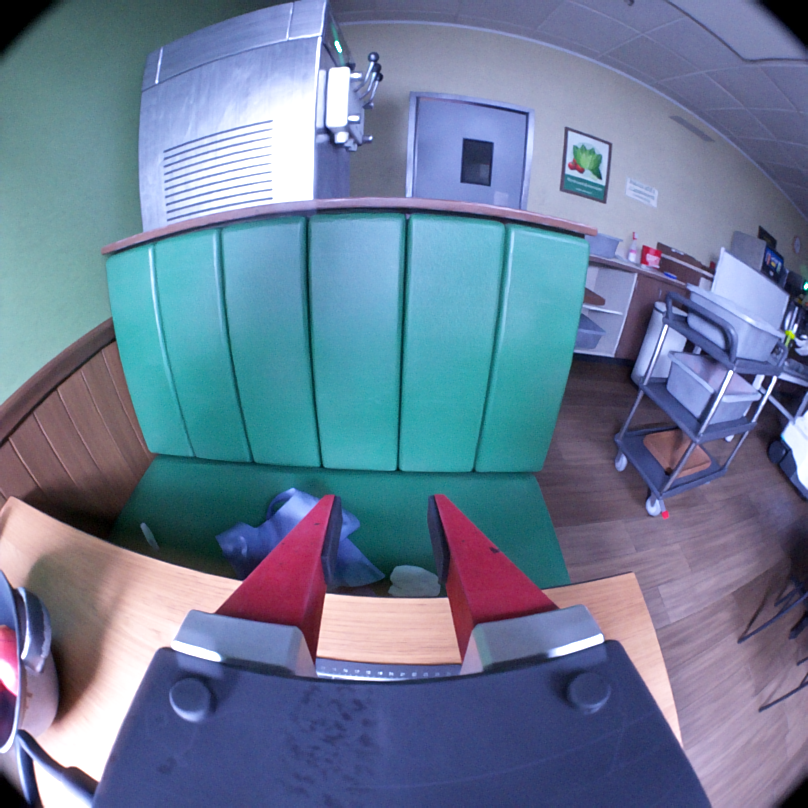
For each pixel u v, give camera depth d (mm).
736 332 740
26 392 330
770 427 1842
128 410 700
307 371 671
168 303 579
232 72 378
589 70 1339
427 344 644
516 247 549
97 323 547
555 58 1330
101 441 588
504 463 786
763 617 606
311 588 65
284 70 402
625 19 539
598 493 1335
